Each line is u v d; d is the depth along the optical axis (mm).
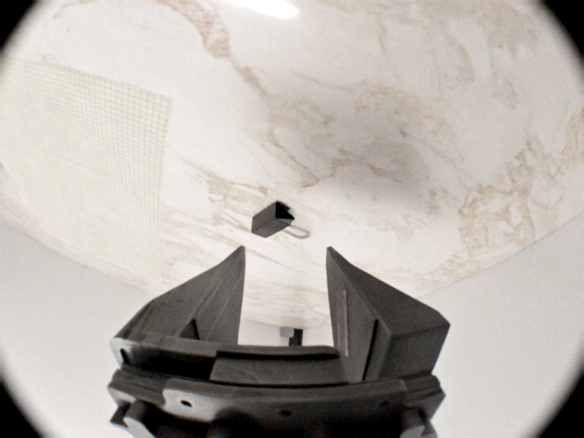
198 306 67
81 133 142
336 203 189
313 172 165
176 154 160
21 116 118
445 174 149
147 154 161
